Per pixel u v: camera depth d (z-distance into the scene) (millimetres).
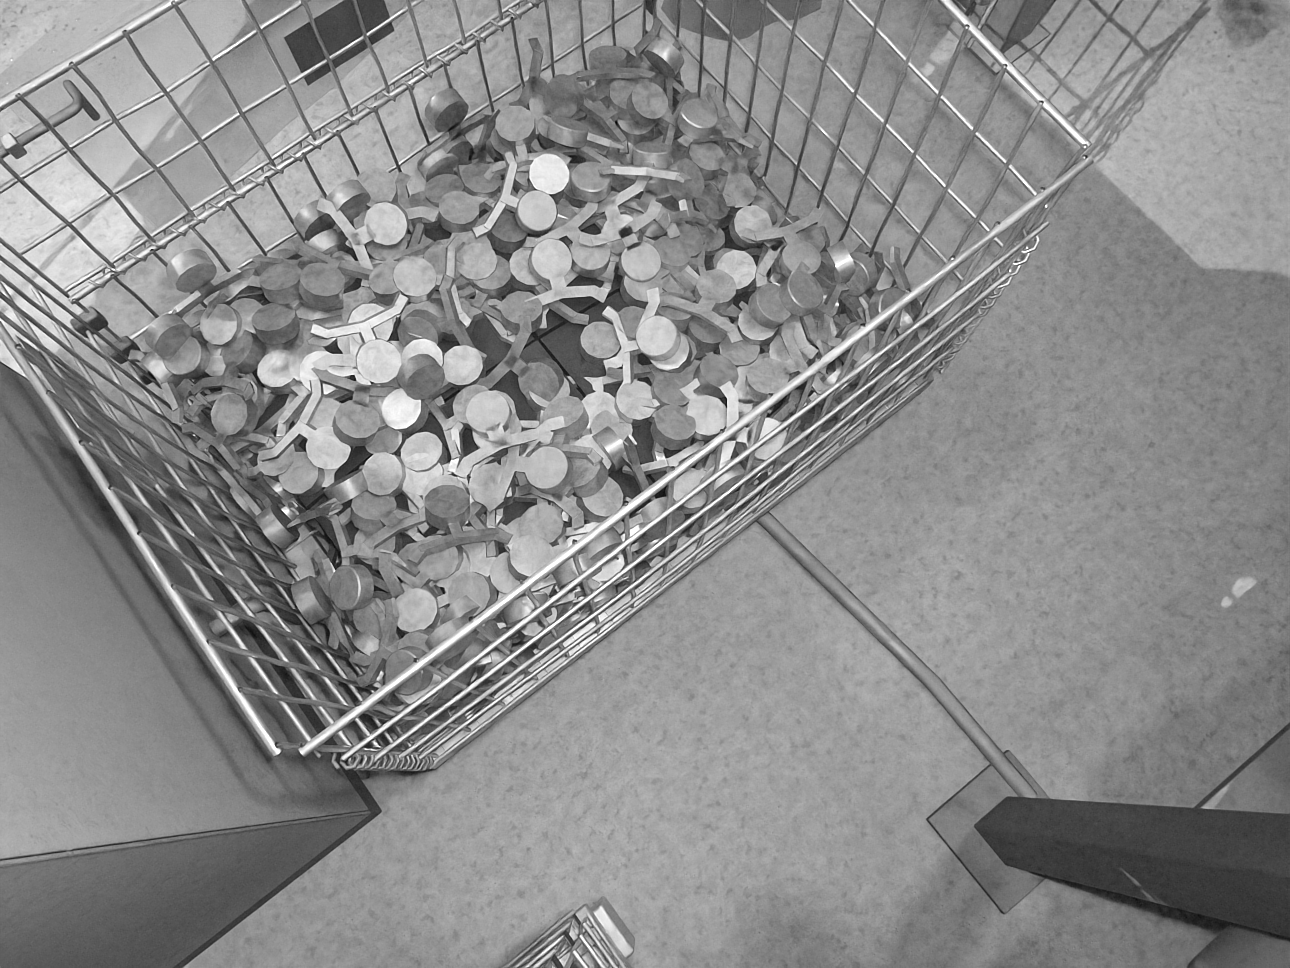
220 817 860
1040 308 1534
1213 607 1417
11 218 1581
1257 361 1510
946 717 1381
